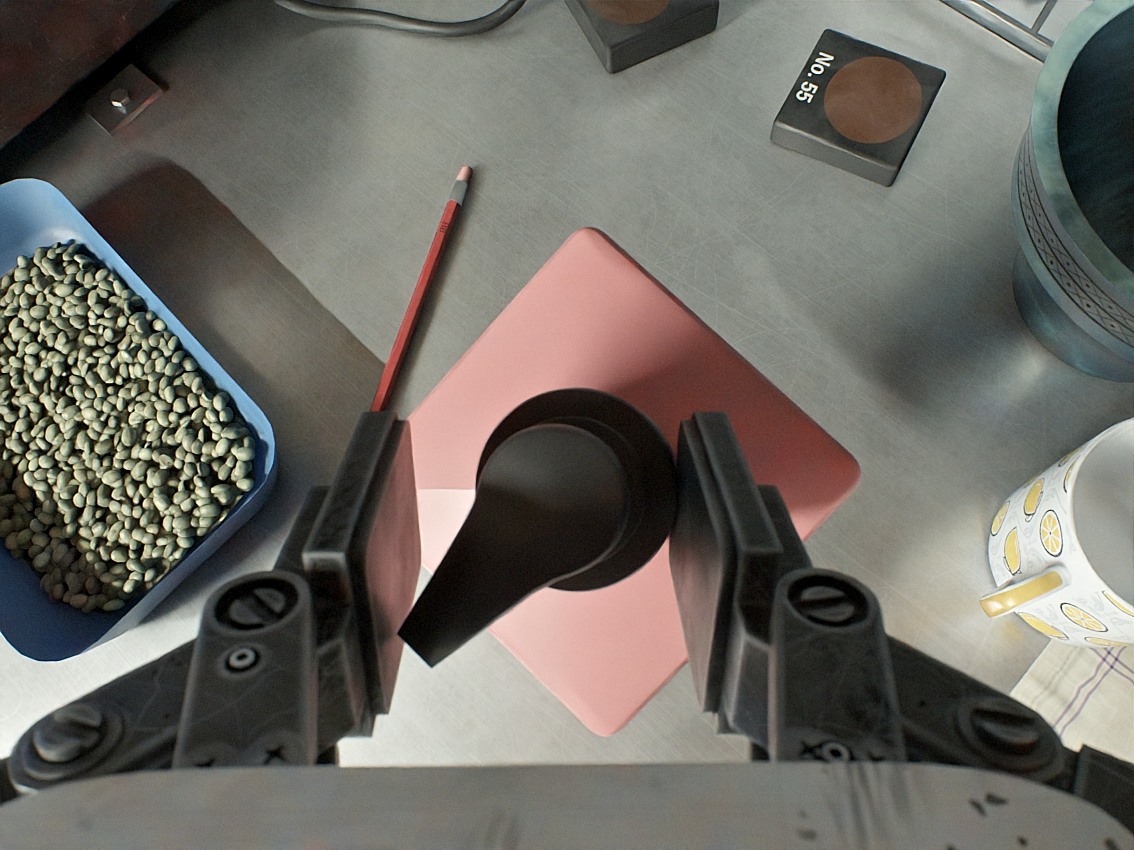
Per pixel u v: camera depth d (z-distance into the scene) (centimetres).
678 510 13.5
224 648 8.7
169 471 41.0
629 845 5.9
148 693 8.8
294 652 8.6
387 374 41.4
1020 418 38.9
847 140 42.1
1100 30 31.9
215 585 39.6
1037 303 37.7
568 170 44.9
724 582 10.3
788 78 45.6
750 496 10.9
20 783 7.8
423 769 6.6
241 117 47.8
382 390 41.1
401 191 45.4
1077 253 29.3
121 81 48.8
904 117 42.2
